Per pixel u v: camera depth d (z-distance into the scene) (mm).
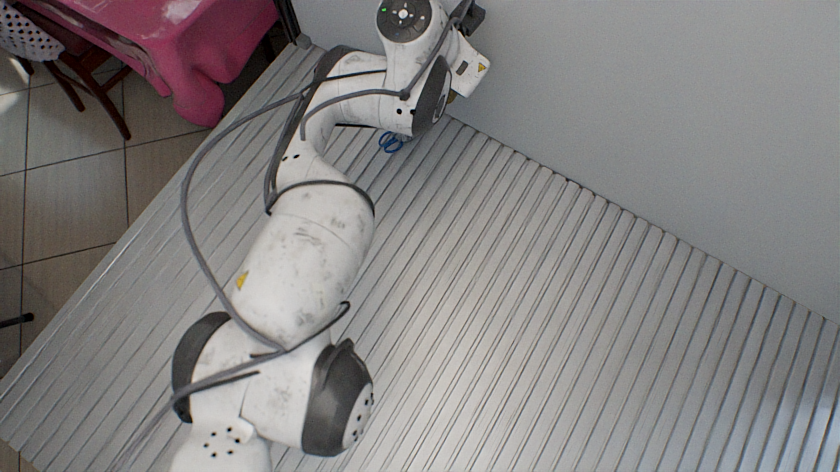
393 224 1062
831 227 776
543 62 831
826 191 721
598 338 980
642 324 991
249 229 1063
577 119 909
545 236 1054
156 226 1057
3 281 1761
